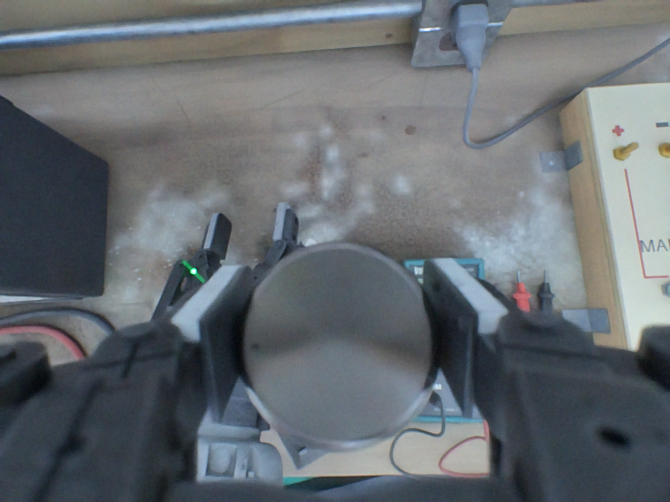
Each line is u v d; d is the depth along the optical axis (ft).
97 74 1.599
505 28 1.473
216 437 0.697
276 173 1.477
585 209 1.310
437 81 1.498
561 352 0.165
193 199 1.480
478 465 1.263
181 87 1.564
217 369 0.238
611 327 1.209
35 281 1.122
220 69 1.566
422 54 1.358
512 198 1.403
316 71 1.538
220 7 1.315
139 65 1.593
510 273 1.359
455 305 0.244
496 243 1.380
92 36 1.295
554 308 1.330
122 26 1.279
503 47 1.504
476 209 1.405
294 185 1.464
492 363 0.200
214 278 0.293
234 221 1.455
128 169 1.518
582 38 1.489
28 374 0.173
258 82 1.546
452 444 1.279
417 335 0.261
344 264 0.279
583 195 1.317
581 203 1.331
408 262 1.271
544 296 1.292
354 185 1.449
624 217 1.198
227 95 1.545
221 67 1.568
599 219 1.242
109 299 1.435
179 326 0.206
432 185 1.430
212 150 1.509
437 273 0.286
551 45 1.493
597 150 1.240
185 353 0.209
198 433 0.704
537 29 1.486
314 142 1.488
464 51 1.137
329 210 1.439
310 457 0.989
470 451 1.272
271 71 1.550
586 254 1.317
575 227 1.371
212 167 1.497
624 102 1.259
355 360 0.260
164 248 1.455
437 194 1.423
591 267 1.294
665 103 1.250
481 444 1.273
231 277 0.294
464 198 1.414
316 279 0.277
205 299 0.251
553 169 1.404
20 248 1.078
